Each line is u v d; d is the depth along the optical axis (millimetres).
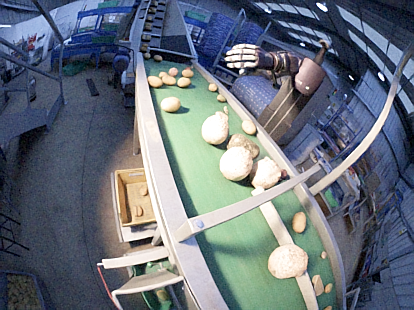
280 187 338
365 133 4189
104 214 914
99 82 2026
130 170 955
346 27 1932
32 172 699
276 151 724
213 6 7786
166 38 1773
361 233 2008
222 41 2999
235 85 2055
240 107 933
